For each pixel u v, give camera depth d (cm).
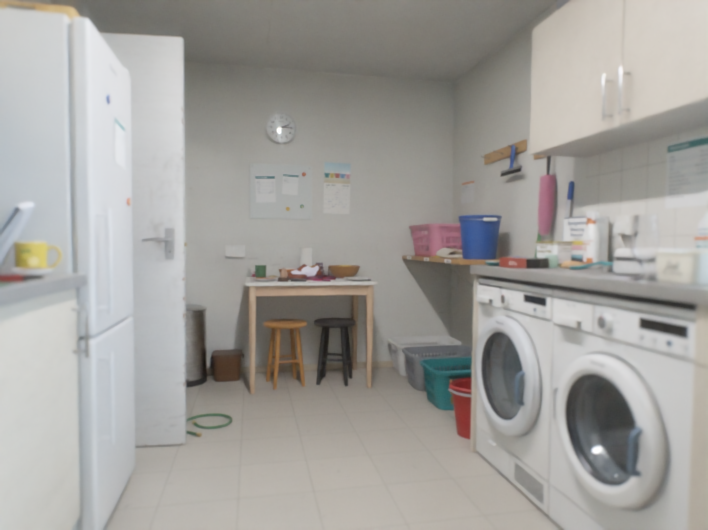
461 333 397.7
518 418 193.7
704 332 117.2
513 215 318.5
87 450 157.7
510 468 209.0
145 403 243.3
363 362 404.4
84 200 154.1
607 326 148.1
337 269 370.6
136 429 243.4
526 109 303.3
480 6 279.3
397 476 215.7
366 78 395.5
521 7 280.1
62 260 153.6
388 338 400.5
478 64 367.2
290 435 260.9
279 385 353.0
